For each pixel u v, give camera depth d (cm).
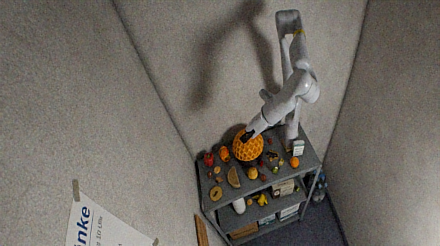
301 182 140.1
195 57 54.1
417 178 55.0
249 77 73.4
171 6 28.3
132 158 37.3
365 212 118.0
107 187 25.9
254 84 78.1
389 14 23.5
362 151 99.8
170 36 39.8
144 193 42.3
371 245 118.8
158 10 27.0
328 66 72.7
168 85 59.8
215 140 104.4
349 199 138.4
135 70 37.3
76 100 13.0
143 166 43.4
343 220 160.0
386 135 70.0
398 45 30.1
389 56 39.3
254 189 98.5
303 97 37.8
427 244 55.7
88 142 19.0
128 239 31.6
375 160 88.6
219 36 49.1
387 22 27.4
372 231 113.7
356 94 81.3
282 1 38.0
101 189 23.8
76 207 16.2
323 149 150.0
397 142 62.7
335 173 150.5
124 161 33.2
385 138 71.8
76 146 15.4
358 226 133.9
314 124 117.8
